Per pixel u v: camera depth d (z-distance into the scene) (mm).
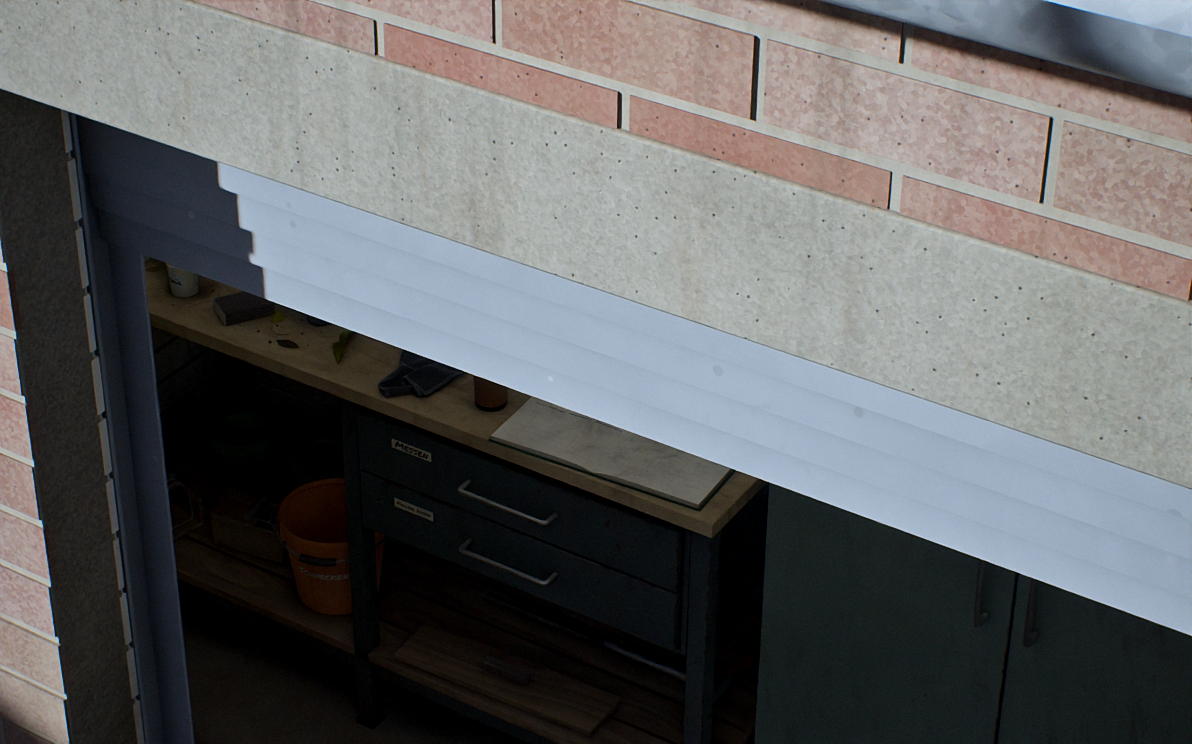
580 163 2113
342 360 4729
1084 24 1446
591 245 2150
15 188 2591
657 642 4540
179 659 3127
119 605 2974
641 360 2420
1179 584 2209
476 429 4542
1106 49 1449
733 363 2346
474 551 4694
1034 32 1471
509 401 4619
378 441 4696
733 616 5153
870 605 4335
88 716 2988
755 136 2008
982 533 2314
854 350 2047
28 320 2673
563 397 2527
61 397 2761
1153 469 1942
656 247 2111
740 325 2101
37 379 2716
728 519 4363
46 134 2607
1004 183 1899
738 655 5049
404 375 4654
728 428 2412
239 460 5525
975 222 1931
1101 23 1439
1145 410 1920
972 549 2330
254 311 4836
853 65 1924
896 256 1980
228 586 5217
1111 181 1849
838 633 4408
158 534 3029
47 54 2415
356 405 4713
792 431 2370
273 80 2265
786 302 2062
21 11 2406
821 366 2290
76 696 2955
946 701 4344
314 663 5324
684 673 4966
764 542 4704
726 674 4964
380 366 4713
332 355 4743
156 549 3045
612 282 2156
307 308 2672
